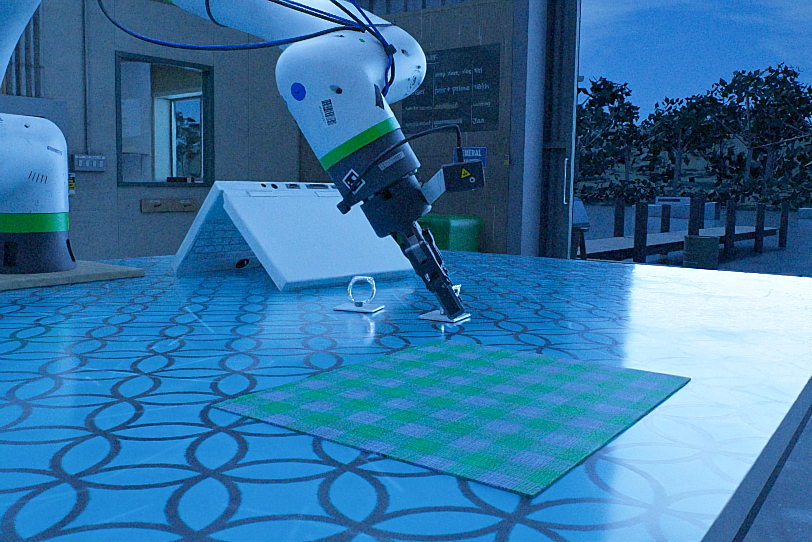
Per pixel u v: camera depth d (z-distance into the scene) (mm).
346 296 1074
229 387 581
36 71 4745
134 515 353
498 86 5258
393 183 853
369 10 6260
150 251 5509
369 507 368
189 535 334
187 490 383
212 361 665
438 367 651
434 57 5589
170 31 5482
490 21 5262
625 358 708
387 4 6143
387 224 855
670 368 670
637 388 593
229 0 985
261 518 353
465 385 593
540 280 1306
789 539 2282
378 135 829
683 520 358
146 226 5466
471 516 360
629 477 412
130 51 5246
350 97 821
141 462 420
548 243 5582
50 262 1178
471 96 5407
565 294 1136
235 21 1007
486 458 433
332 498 378
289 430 482
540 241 5627
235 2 984
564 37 5372
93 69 5044
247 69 6067
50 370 620
